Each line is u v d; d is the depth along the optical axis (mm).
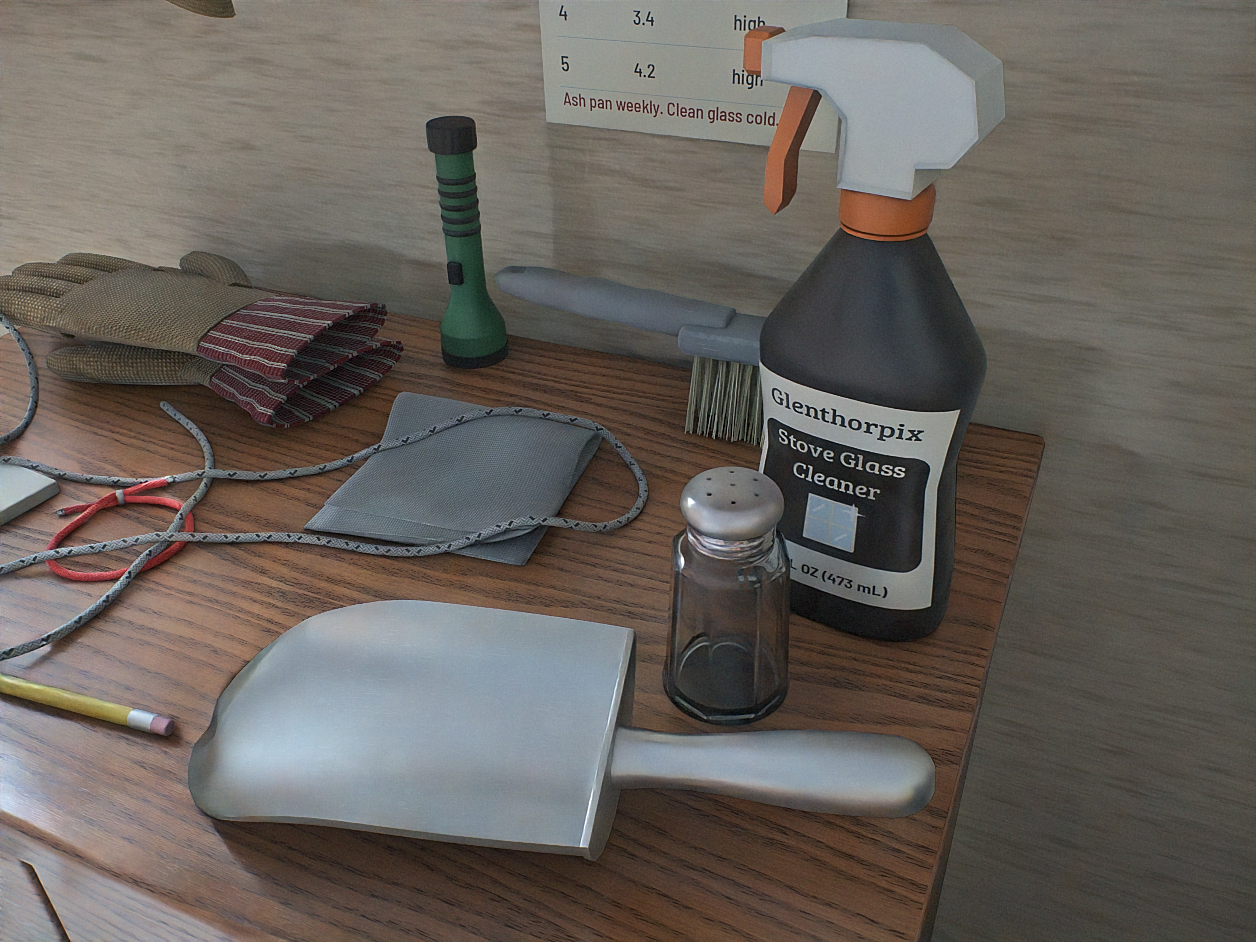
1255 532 613
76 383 690
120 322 637
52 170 874
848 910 363
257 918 366
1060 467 642
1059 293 590
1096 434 622
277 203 792
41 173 881
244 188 798
